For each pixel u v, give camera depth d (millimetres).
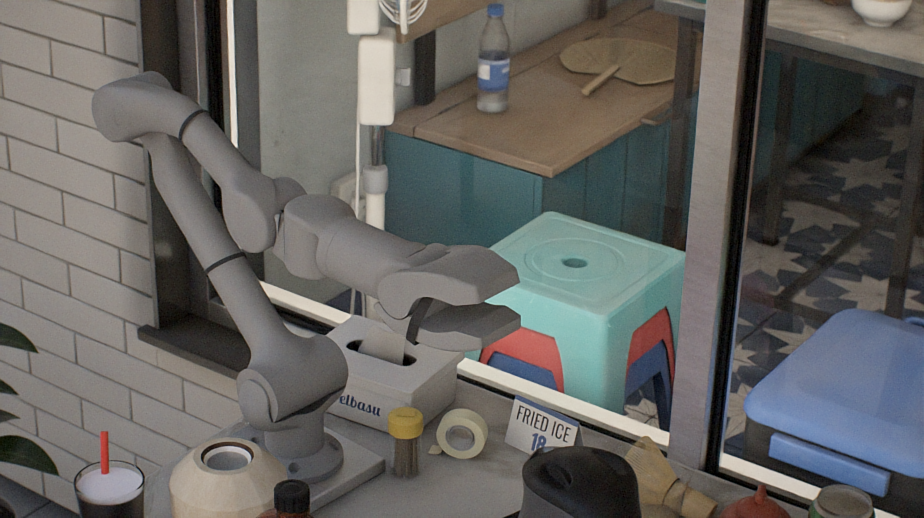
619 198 3766
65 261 2920
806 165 4598
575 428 2000
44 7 2713
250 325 1929
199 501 1790
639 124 3700
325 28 3422
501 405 2134
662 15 4255
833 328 2738
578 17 4200
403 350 2089
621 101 3763
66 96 2758
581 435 2010
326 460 1962
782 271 4066
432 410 2092
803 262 4108
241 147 2980
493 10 3598
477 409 2125
